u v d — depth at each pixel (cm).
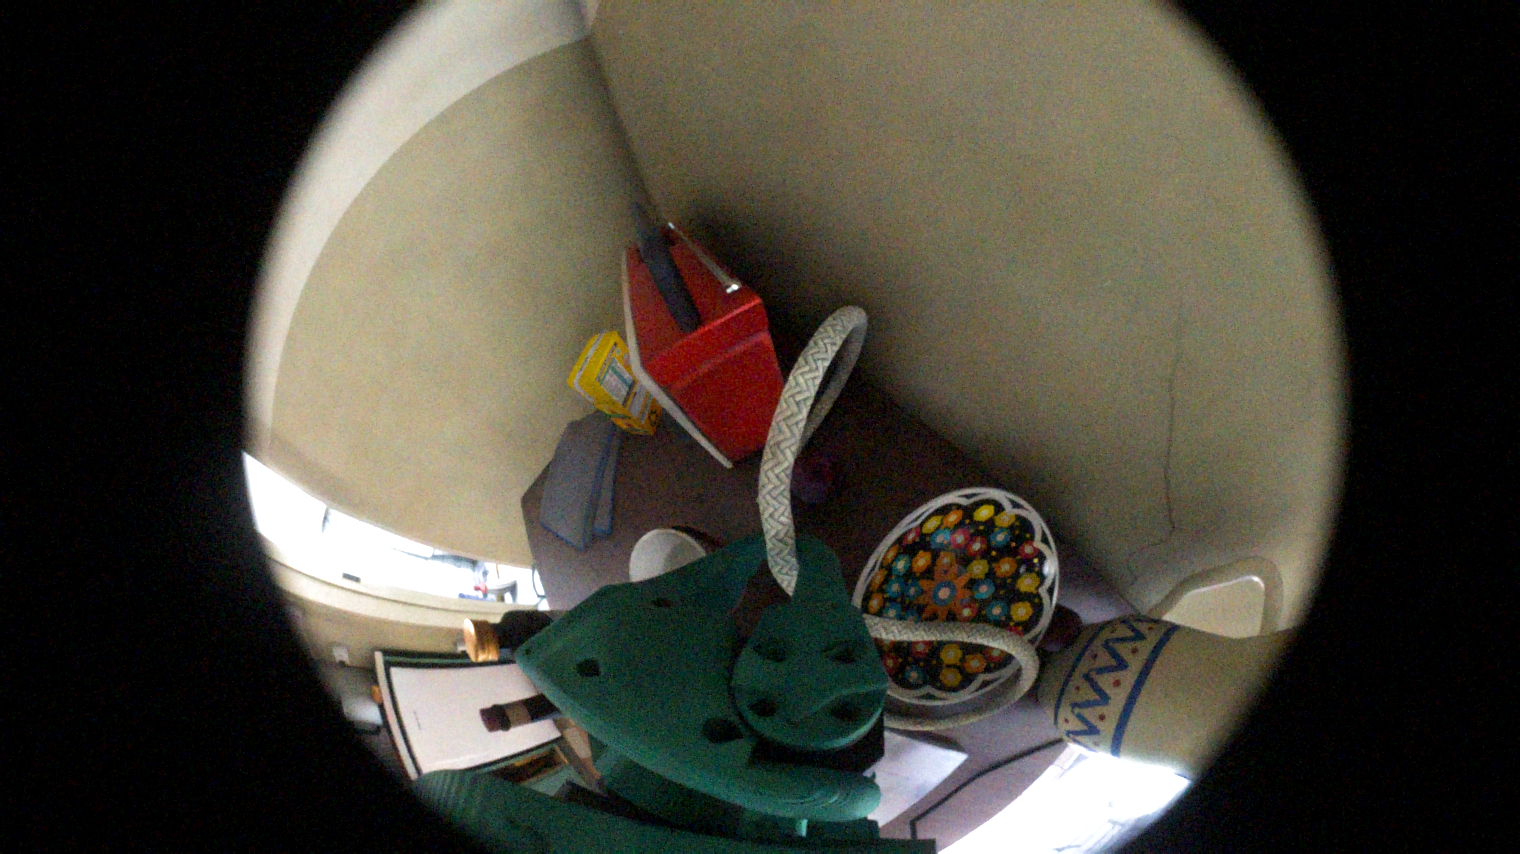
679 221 30.1
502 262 18.5
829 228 15.4
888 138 7.7
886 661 10.2
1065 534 13.4
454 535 20.6
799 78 6.6
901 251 12.9
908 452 21.4
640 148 20.6
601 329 39.9
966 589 14.0
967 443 19.4
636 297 14.9
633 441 25.6
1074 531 12.3
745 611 16.0
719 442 18.8
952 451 20.8
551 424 39.7
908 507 19.0
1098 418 7.9
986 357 13.1
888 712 9.4
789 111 9.0
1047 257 6.6
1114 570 8.4
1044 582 9.6
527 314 26.5
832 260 17.6
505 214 14.7
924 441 21.7
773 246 21.2
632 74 9.0
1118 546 8.0
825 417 24.3
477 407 23.7
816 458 18.0
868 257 15.1
